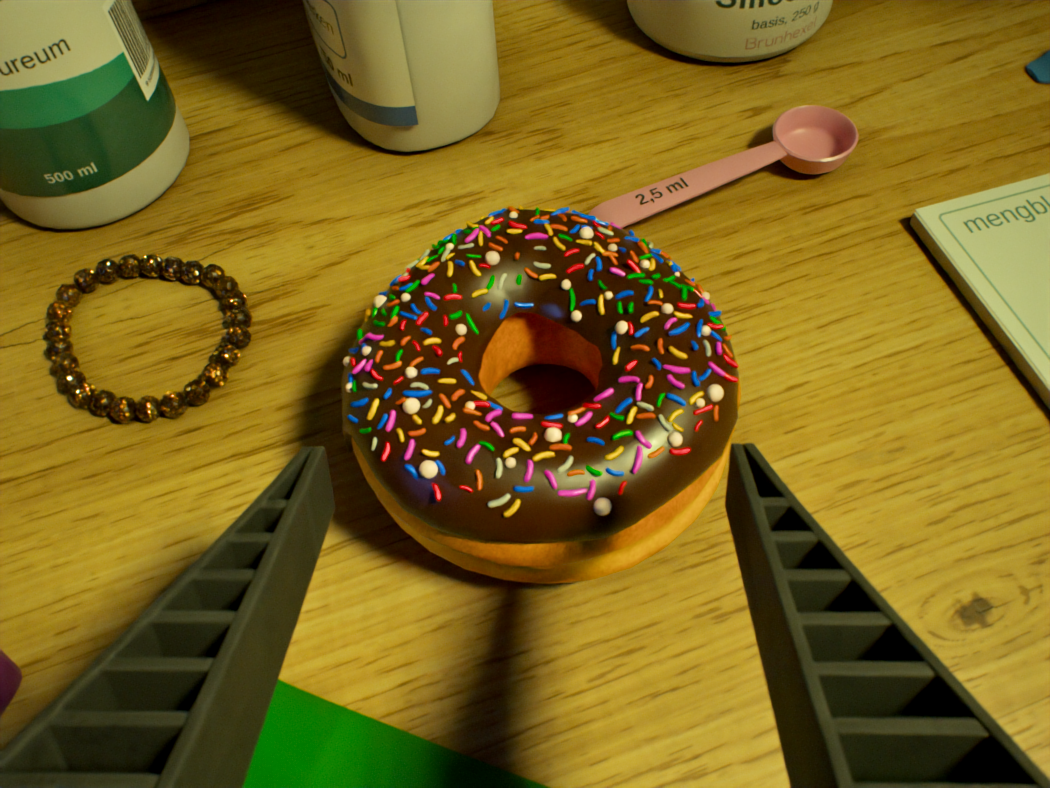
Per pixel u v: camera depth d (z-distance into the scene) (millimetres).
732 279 286
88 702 120
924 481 243
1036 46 339
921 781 112
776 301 280
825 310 277
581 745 211
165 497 253
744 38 330
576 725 213
